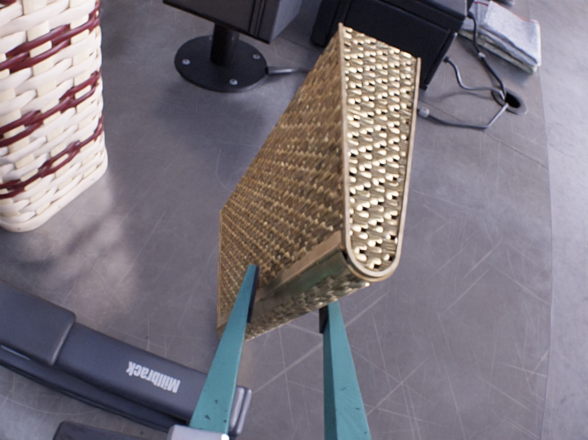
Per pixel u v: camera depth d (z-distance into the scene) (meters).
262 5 0.424
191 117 0.481
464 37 0.780
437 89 0.638
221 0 0.436
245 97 0.521
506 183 0.550
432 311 0.409
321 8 0.574
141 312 0.344
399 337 0.385
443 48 0.561
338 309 0.190
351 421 0.134
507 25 0.808
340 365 0.158
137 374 0.260
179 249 0.385
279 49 0.598
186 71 0.518
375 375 0.359
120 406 0.289
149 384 0.260
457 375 0.375
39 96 0.269
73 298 0.336
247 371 0.337
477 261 0.459
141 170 0.424
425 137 0.560
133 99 0.478
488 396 0.369
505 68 0.752
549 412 1.455
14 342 0.236
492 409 0.362
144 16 0.578
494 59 0.761
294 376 0.344
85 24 0.261
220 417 0.128
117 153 0.429
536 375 0.393
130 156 0.431
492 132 0.611
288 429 0.318
